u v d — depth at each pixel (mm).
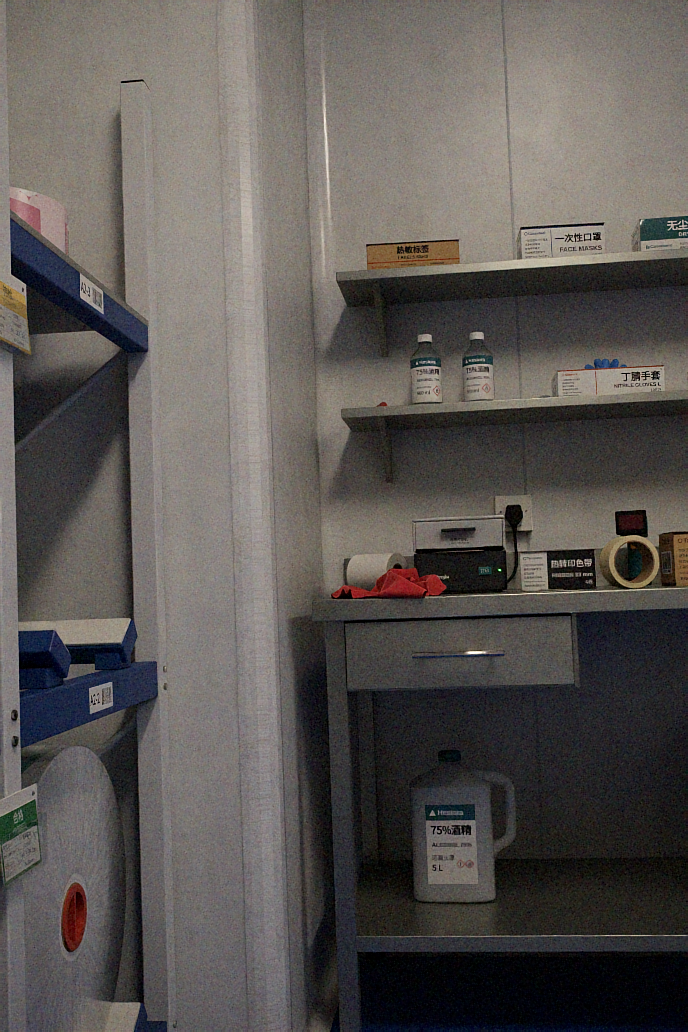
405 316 2657
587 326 2608
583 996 2262
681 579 2099
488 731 2581
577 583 2159
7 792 1226
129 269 1897
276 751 1909
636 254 2366
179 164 1958
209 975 1873
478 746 2582
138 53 1977
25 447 1960
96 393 1951
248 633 1898
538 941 1993
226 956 1871
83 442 1949
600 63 2638
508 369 2622
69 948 1520
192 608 1911
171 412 1934
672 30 2624
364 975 2431
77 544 1940
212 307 1937
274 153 2150
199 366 1933
